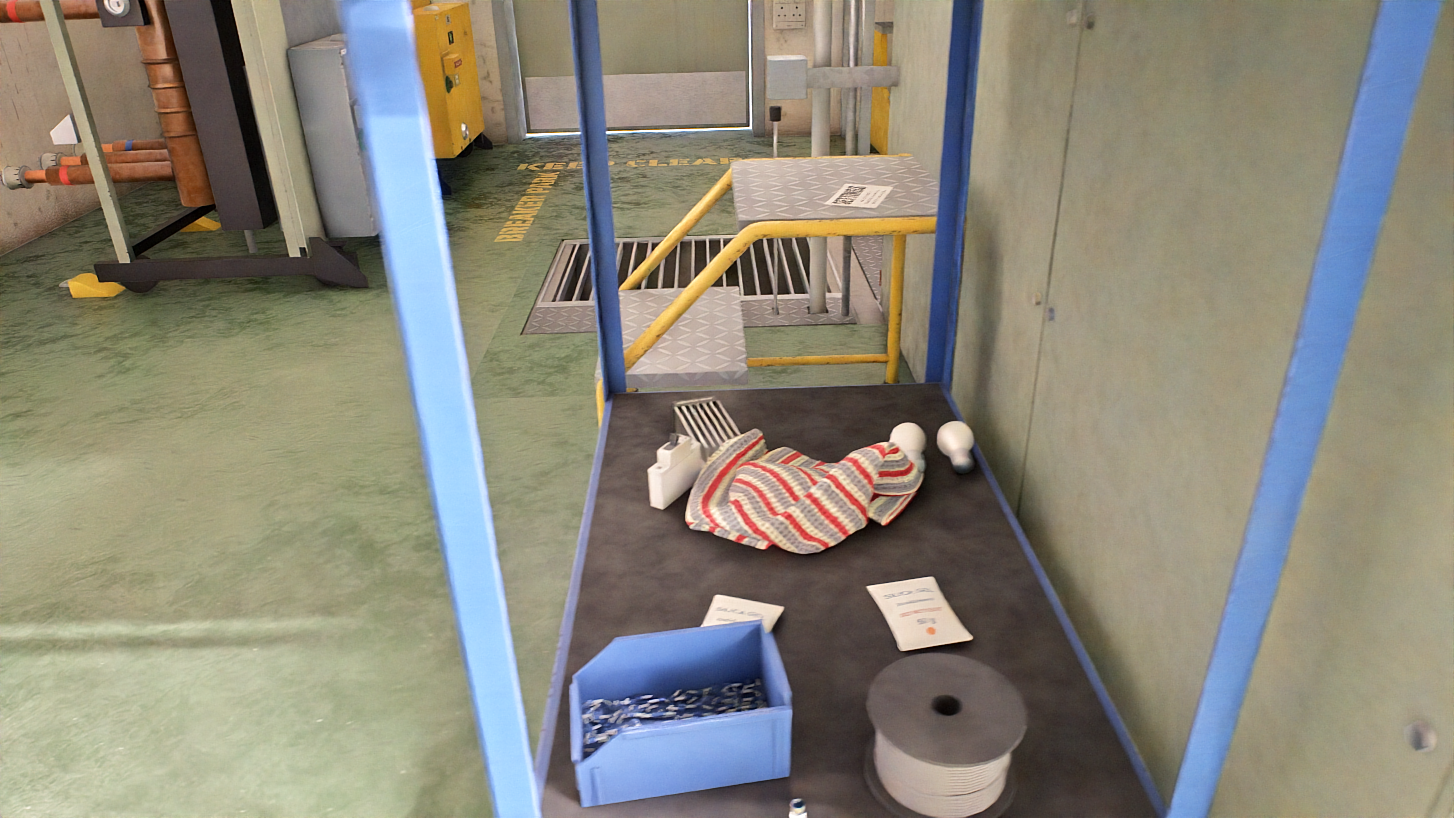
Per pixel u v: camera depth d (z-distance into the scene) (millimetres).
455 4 3513
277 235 2970
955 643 910
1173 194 823
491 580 561
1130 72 897
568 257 2719
